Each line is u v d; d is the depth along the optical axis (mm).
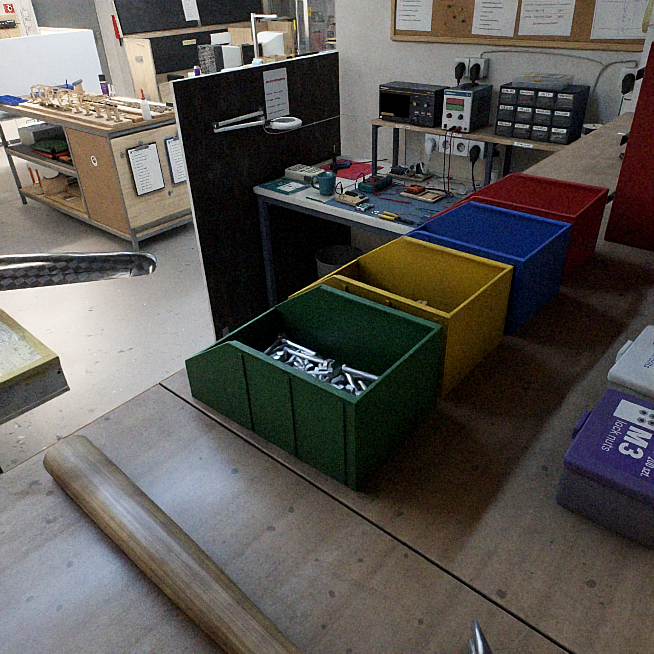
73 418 2513
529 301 517
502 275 453
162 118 3771
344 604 301
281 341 494
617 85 2148
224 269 2752
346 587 309
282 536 339
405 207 2403
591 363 473
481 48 2423
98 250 4072
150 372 2786
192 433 418
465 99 2296
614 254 646
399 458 389
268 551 331
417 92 2436
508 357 485
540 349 493
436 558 323
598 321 528
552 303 558
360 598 304
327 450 365
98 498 342
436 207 2390
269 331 503
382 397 352
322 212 2492
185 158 2376
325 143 3008
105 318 3248
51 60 4905
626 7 2014
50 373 1439
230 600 283
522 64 2341
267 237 2839
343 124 3084
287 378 355
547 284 540
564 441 397
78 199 4615
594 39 2122
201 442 410
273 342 492
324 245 3289
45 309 3363
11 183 5524
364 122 2987
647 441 339
